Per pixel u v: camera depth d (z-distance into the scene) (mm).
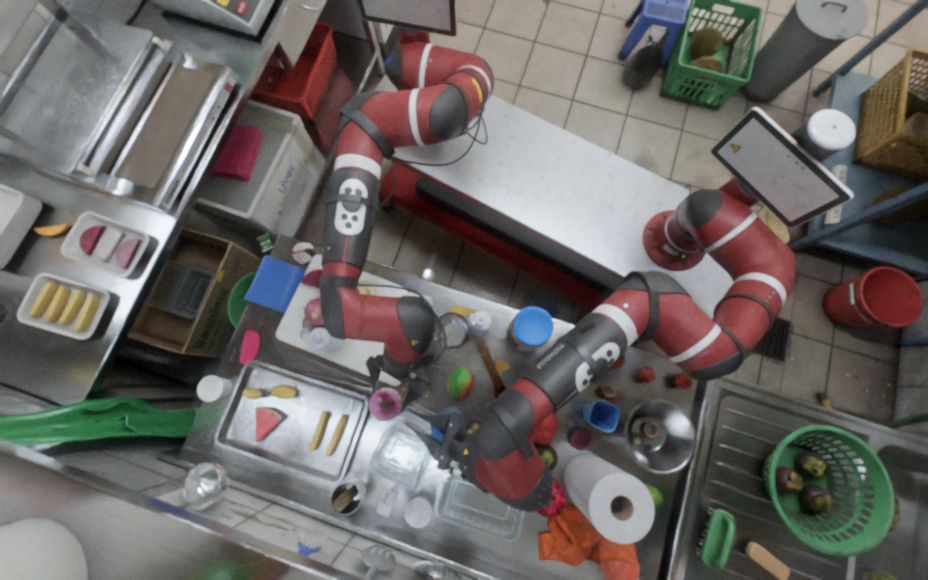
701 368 735
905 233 1882
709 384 1058
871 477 931
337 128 1982
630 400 1054
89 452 882
